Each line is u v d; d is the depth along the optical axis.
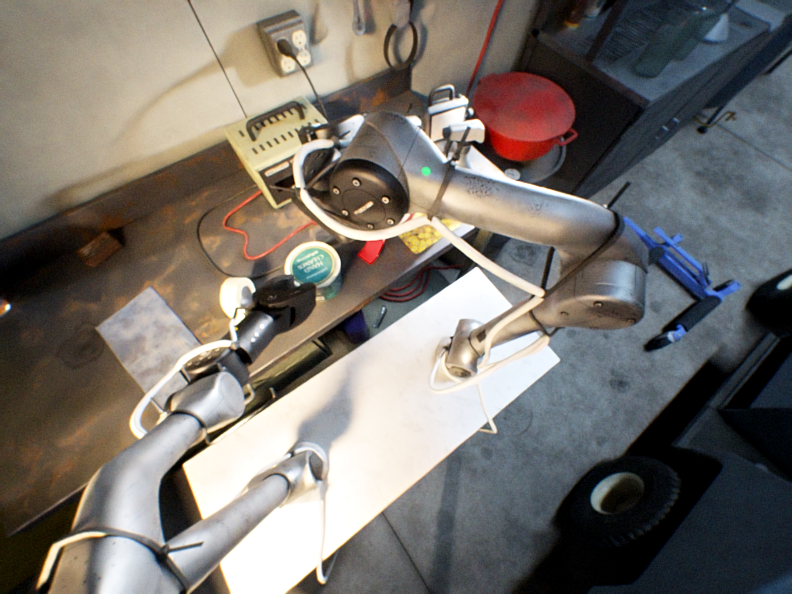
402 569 1.225
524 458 1.392
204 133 0.758
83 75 0.557
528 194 0.201
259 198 0.836
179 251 0.765
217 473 0.586
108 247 0.739
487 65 1.202
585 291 0.233
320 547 0.537
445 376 0.667
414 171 0.205
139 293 0.718
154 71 0.612
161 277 0.736
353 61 0.851
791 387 1.045
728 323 1.673
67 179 0.661
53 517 0.823
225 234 0.788
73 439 0.593
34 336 0.673
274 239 0.785
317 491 0.555
